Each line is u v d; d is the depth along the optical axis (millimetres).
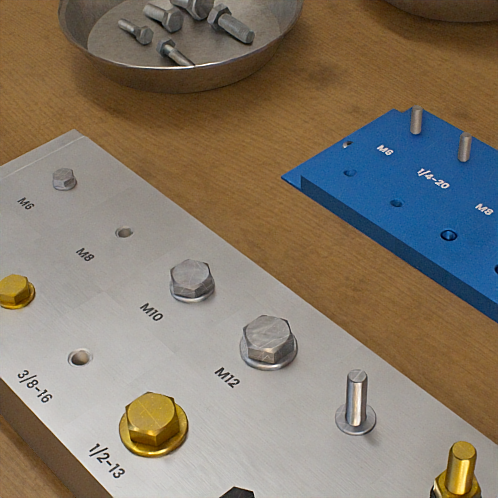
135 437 400
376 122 607
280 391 420
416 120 575
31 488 438
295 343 435
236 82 647
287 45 675
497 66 647
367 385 393
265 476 391
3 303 461
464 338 487
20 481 440
